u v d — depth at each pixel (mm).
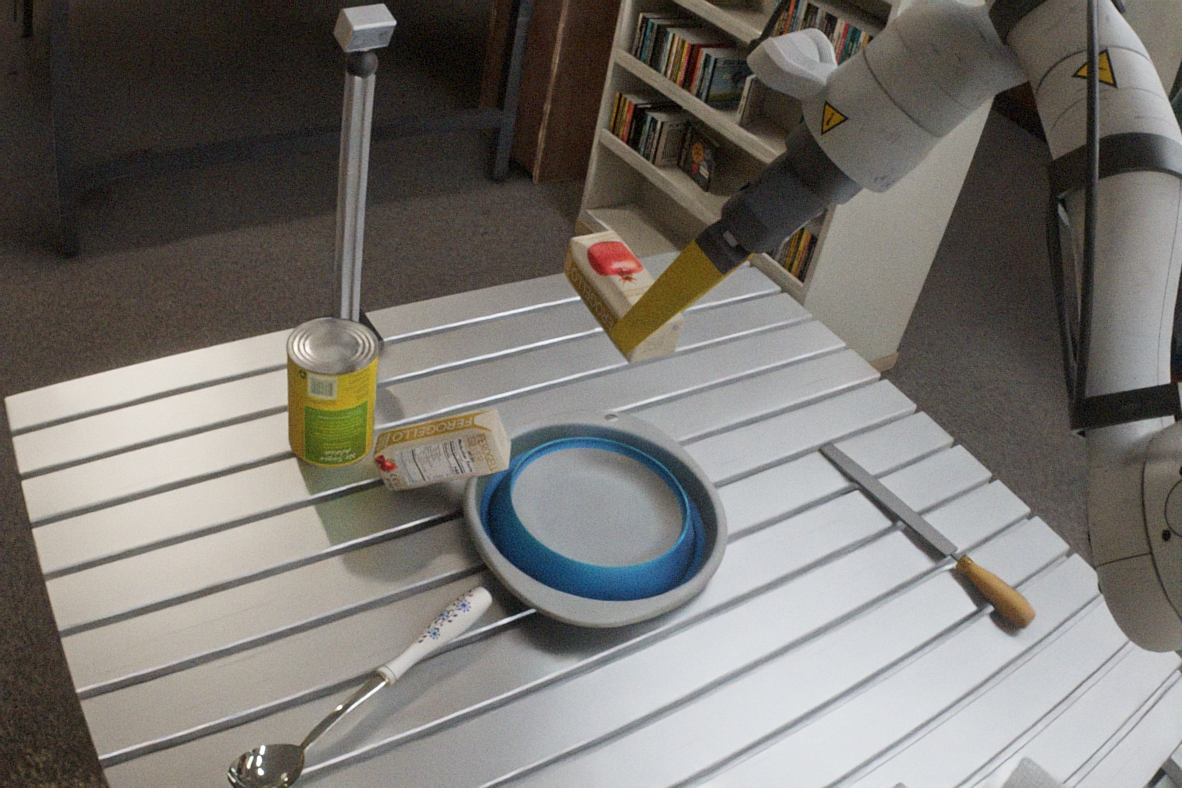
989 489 977
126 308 2131
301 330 810
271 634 698
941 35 497
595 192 2657
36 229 2312
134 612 686
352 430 820
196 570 724
